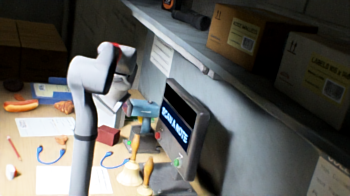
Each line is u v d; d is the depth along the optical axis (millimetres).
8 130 1515
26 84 1957
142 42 2224
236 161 1276
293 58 762
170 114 1347
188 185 1366
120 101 1215
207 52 995
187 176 1227
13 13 4662
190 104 1222
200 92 1518
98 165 1400
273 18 912
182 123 1259
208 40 1038
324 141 607
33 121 1612
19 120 1599
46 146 1456
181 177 1379
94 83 792
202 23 1243
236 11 941
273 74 913
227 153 1326
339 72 652
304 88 726
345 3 954
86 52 3559
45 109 1737
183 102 1265
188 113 1229
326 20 1001
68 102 1718
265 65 896
